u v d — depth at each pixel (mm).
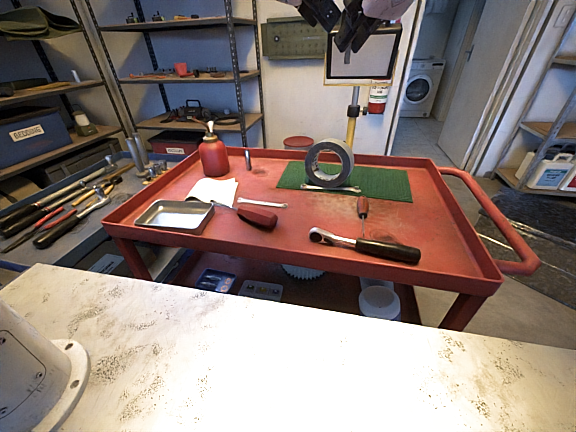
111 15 2397
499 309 1270
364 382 269
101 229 663
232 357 295
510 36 1955
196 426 243
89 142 2069
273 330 321
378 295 586
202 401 260
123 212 568
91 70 2573
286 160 818
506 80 2003
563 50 1779
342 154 584
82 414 254
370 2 345
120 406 259
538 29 1750
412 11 1859
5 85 1825
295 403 256
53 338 323
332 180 622
